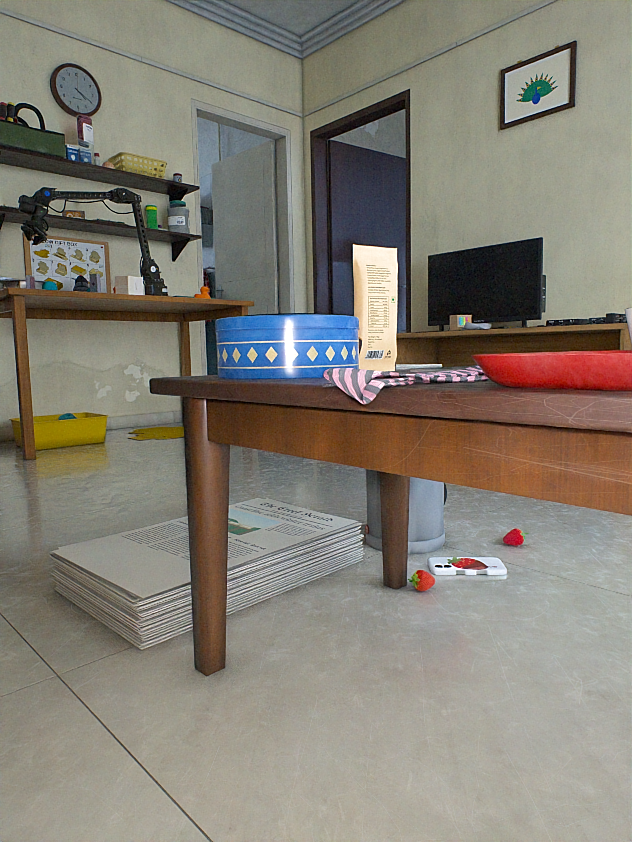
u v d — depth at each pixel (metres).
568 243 3.112
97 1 3.390
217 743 0.679
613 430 0.362
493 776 0.618
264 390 0.610
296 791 0.602
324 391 0.544
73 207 3.372
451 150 3.576
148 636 0.908
